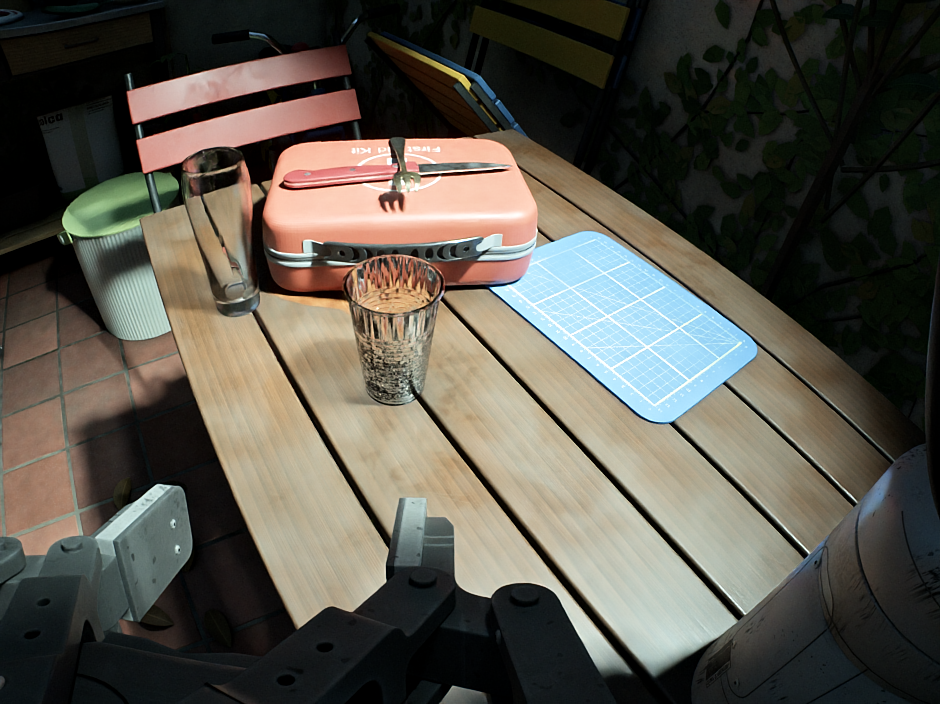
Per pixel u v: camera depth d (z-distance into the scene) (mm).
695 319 548
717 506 395
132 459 1213
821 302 790
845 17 546
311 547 355
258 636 961
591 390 473
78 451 1206
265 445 410
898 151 598
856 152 655
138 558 118
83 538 107
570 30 1034
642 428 446
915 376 668
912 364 673
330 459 406
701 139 882
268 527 362
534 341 511
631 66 951
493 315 533
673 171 959
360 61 1885
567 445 430
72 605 76
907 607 150
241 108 2089
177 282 541
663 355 506
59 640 67
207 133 917
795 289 820
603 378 480
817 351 532
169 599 986
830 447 439
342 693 70
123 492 1134
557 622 91
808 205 705
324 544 357
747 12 710
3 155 1630
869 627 165
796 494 403
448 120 1232
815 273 779
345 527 368
